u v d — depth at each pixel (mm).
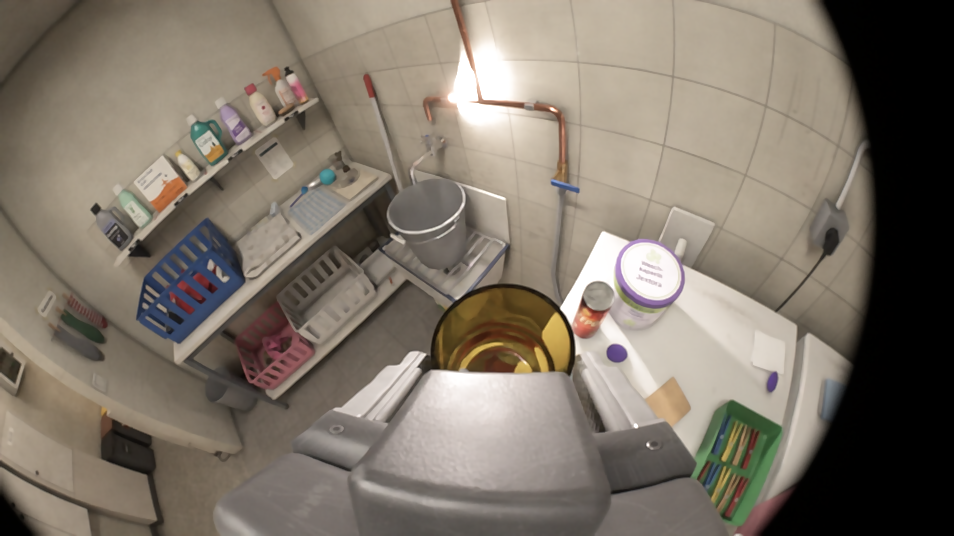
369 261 1934
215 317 1031
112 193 916
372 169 1449
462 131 855
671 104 324
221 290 1058
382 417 80
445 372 52
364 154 1561
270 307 1668
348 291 1810
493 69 607
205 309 1028
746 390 154
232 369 1676
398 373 113
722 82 210
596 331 385
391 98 1010
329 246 1894
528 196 818
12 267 414
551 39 442
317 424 61
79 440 748
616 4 290
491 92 664
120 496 640
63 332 594
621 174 512
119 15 626
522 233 961
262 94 1161
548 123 595
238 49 1104
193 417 1129
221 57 1067
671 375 274
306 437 55
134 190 993
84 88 650
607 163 528
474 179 977
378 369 1497
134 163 960
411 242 918
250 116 1279
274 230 1328
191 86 1029
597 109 468
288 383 1425
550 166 676
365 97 1137
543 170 705
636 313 332
